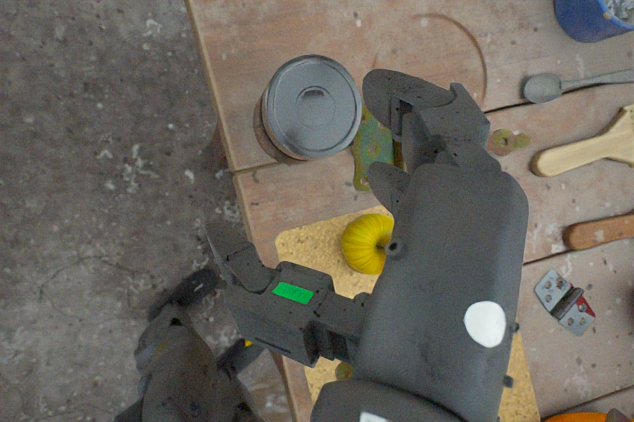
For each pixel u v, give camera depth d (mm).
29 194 1081
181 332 740
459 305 115
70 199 1103
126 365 1159
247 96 363
